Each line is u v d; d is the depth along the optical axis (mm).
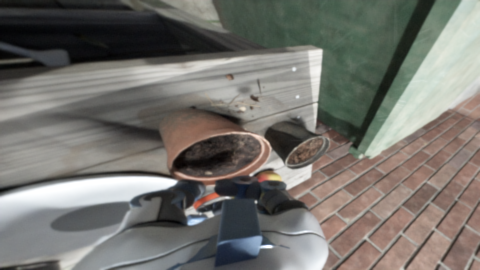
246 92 220
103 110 150
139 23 420
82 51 402
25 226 171
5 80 111
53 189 161
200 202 321
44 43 365
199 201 322
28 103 123
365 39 317
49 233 192
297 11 387
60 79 123
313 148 322
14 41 343
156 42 463
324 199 644
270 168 421
